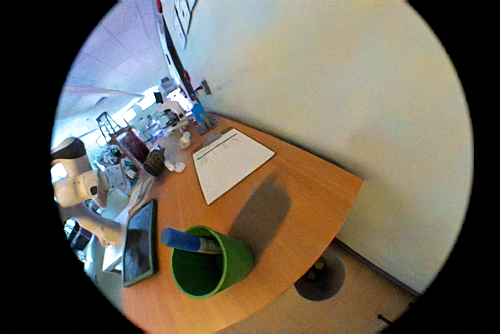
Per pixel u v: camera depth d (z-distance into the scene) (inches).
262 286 3.92
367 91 4.75
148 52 57.42
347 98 6.18
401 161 4.70
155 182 13.84
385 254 8.70
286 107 11.66
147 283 3.27
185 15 9.81
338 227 5.34
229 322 2.20
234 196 9.11
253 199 8.51
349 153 8.65
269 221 6.94
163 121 240.58
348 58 4.35
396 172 5.32
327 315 8.75
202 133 21.25
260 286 3.93
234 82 16.03
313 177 8.56
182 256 3.41
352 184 7.00
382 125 5.05
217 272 4.46
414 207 4.25
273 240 5.93
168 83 99.68
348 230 15.13
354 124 6.87
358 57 3.86
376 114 5.06
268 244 5.80
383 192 6.99
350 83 5.35
